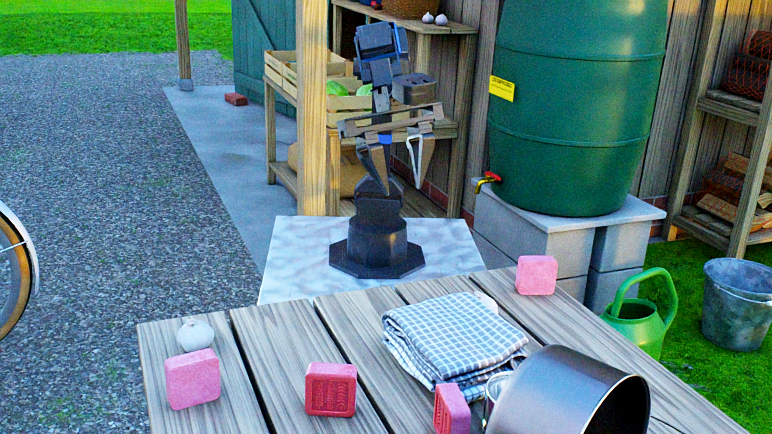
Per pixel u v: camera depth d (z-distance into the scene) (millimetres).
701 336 2605
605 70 2253
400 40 1027
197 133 4786
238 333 1082
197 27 9554
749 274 2636
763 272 2601
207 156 4326
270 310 1144
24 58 7011
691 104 3189
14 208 3442
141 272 2878
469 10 2902
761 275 2608
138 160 4206
